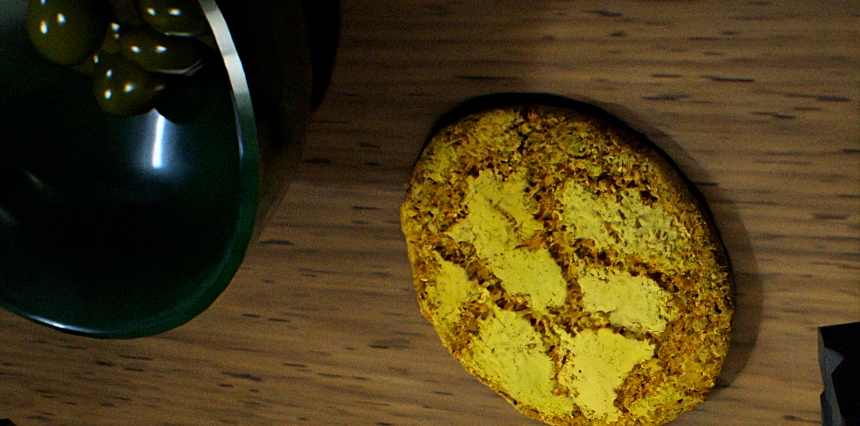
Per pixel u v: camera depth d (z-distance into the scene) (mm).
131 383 616
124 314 518
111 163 546
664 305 496
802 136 473
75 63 509
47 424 642
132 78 524
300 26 484
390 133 526
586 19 483
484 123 499
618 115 492
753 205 488
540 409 527
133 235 538
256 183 473
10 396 644
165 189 540
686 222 487
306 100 490
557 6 485
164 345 601
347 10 513
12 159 548
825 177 475
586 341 509
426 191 513
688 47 475
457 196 510
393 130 525
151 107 532
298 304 569
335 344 571
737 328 507
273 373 587
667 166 490
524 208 498
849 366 227
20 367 635
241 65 459
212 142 532
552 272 503
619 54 484
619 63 485
